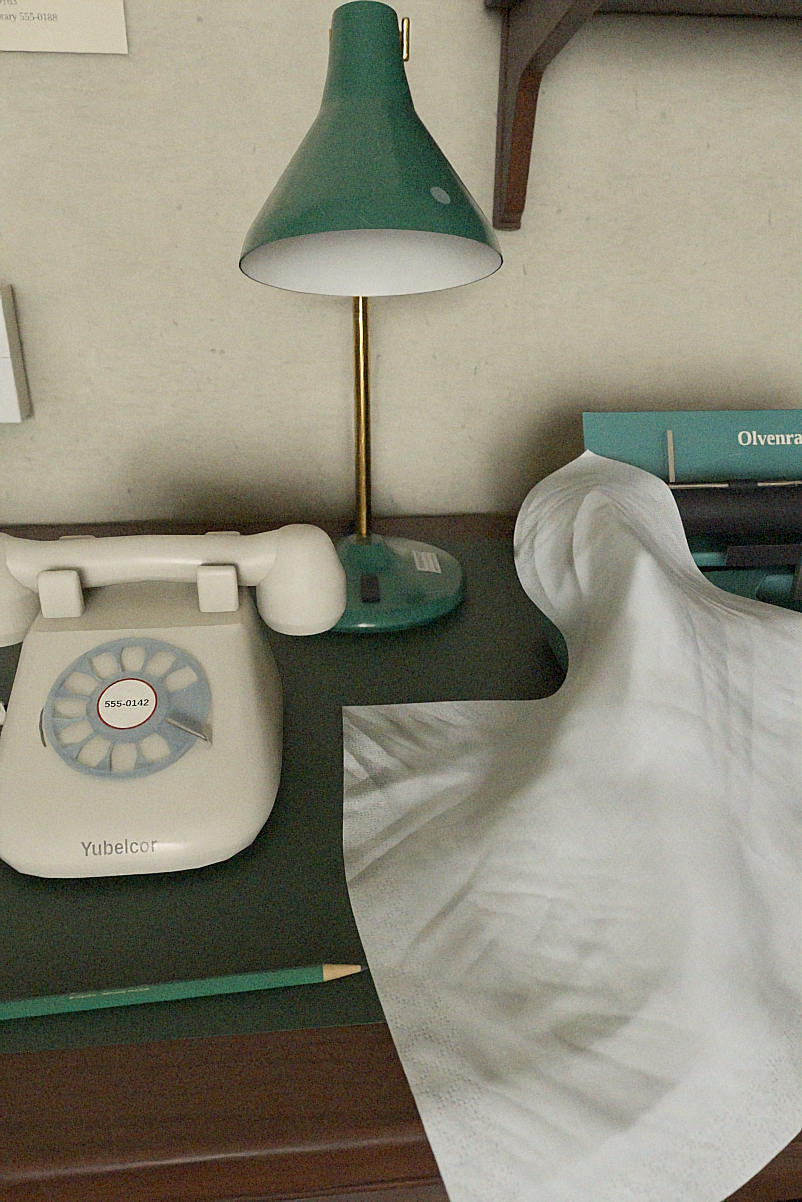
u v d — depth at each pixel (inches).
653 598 17.52
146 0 29.21
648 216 33.58
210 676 19.49
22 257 31.92
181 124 30.75
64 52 29.55
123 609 20.91
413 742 22.20
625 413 24.75
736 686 18.28
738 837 16.08
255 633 21.20
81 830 17.45
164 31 29.60
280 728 21.29
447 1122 13.48
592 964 15.62
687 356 35.92
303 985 15.68
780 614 20.42
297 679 24.91
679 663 17.09
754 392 36.83
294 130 31.19
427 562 29.86
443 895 17.58
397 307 33.97
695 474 24.86
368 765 21.33
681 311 35.16
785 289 35.24
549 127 31.99
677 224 33.81
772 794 17.26
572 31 24.95
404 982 15.71
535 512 22.80
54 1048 14.51
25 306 32.58
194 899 17.47
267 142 31.25
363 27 21.64
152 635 19.97
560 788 17.36
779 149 33.11
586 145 32.36
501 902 17.17
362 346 27.61
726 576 22.52
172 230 32.07
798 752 18.22
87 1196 13.09
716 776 16.27
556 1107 13.69
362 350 27.65
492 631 27.60
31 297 32.48
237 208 32.00
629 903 15.69
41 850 17.40
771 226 34.20
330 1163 13.36
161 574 21.12
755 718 18.16
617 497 21.32
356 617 27.03
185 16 29.50
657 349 35.68
